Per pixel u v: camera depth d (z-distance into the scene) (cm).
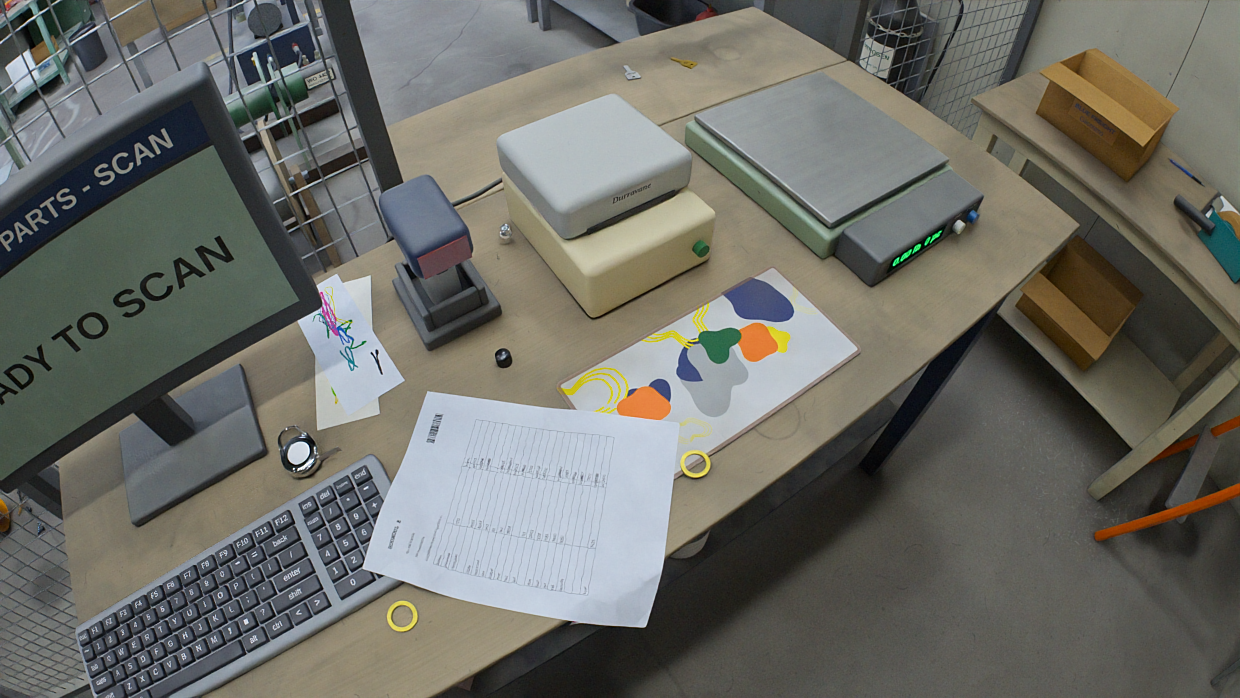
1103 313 158.1
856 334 70.8
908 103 102.1
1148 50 121.0
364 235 217.0
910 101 102.6
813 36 234.2
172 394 65.6
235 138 42.9
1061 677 120.7
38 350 40.2
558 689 128.1
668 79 104.5
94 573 50.7
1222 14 93.5
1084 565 138.7
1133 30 122.1
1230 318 92.2
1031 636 128.8
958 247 79.8
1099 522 145.9
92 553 52.1
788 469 60.8
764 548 148.6
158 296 46.6
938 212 76.7
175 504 56.6
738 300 73.4
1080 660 122.6
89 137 34.1
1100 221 162.1
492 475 60.5
